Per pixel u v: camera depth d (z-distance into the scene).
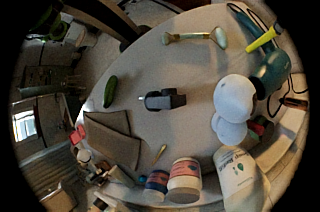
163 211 0.133
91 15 0.228
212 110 0.164
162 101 0.129
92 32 1.202
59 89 1.258
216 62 0.142
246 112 0.061
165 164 0.221
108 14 0.314
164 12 0.797
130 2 0.828
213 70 0.148
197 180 0.123
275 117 0.092
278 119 0.085
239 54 0.116
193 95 0.171
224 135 0.105
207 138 0.176
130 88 0.210
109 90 0.198
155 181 0.182
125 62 0.202
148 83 0.194
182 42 0.154
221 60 0.137
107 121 0.251
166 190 0.166
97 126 0.265
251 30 0.063
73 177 0.533
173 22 0.146
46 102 0.886
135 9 0.886
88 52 1.371
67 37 0.696
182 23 0.141
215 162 0.147
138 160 0.248
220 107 0.096
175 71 0.172
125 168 0.281
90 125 0.284
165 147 0.210
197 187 0.114
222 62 0.137
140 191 0.238
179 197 0.105
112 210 0.116
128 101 0.218
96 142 0.291
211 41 0.133
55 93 0.948
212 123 0.163
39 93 0.660
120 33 0.576
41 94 0.739
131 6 0.882
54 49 0.667
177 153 0.204
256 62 0.100
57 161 0.444
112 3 0.235
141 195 0.214
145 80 0.195
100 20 0.322
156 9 0.808
